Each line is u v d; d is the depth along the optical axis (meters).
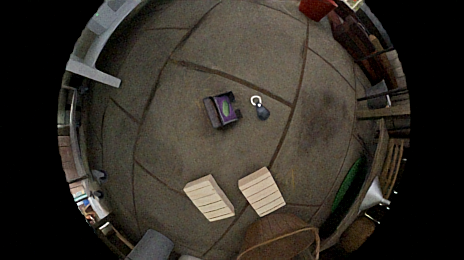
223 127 0.348
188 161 0.345
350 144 0.345
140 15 0.376
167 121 0.348
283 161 0.344
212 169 0.344
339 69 0.355
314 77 0.352
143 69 0.354
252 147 0.346
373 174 0.141
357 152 0.343
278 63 0.353
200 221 0.337
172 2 0.371
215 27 0.357
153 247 0.189
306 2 0.261
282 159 0.345
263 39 0.356
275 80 0.351
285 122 0.348
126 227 0.321
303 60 0.357
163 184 0.344
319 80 0.352
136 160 0.344
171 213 0.338
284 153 0.345
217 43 0.355
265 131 0.347
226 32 0.356
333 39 0.361
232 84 0.351
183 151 0.346
